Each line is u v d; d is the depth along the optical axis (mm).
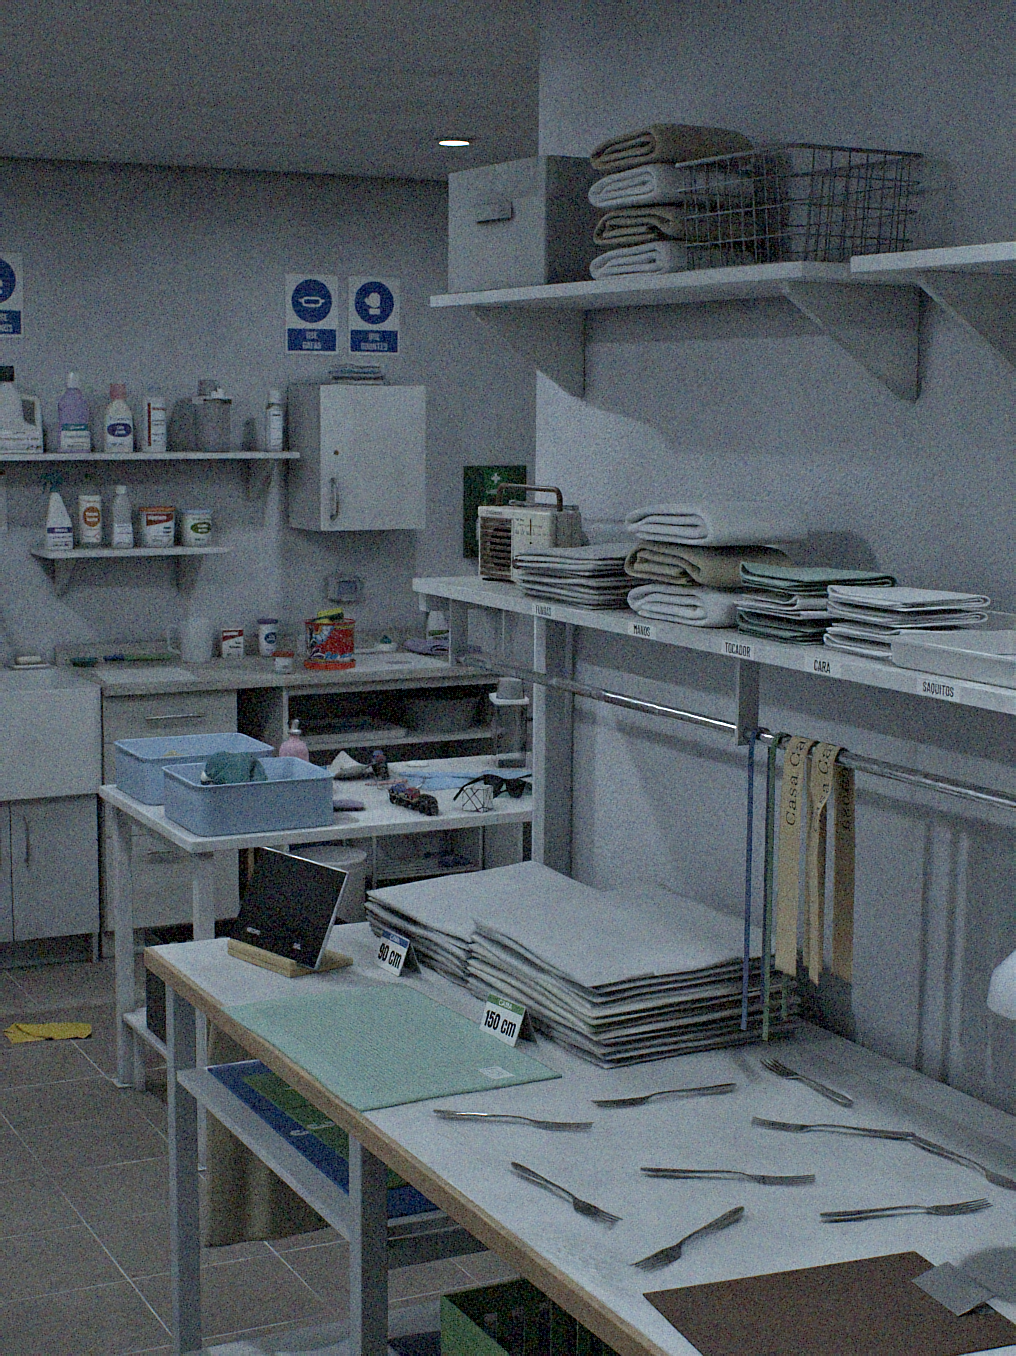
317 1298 4155
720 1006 2884
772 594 2732
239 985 3200
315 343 7307
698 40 3194
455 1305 2666
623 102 3406
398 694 7407
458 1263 4334
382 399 7127
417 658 7252
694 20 3201
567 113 3577
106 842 6579
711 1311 2053
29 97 5392
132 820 5233
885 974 2898
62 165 6825
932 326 2729
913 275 2504
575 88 3547
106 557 7061
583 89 3522
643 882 3487
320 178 7241
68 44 4575
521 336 3509
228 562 7264
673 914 3109
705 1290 2102
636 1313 2054
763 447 3099
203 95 5355
